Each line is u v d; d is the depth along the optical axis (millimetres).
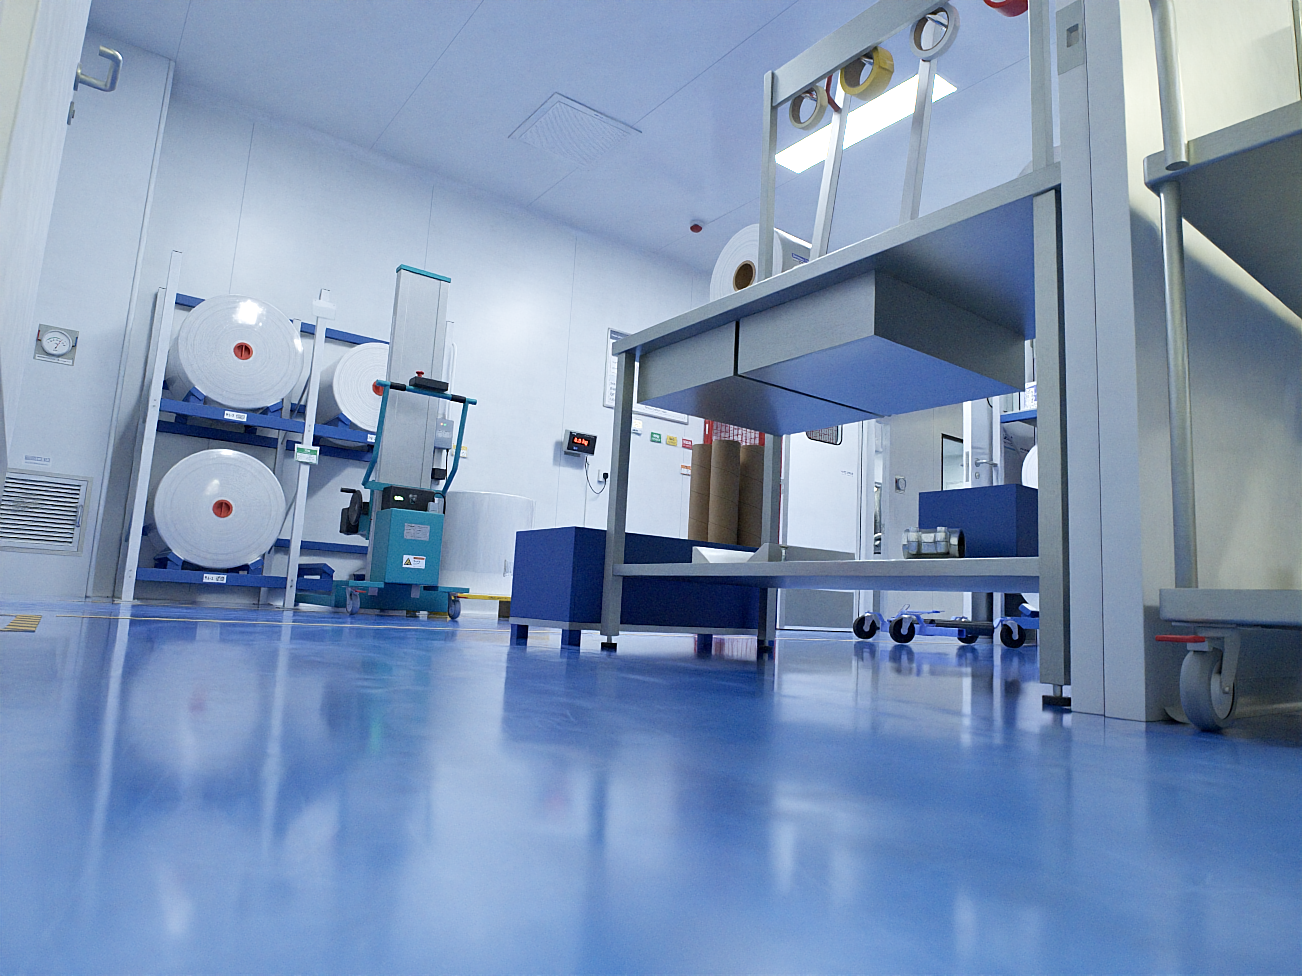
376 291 5306
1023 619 4530
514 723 752
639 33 4080
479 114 4847
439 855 357
